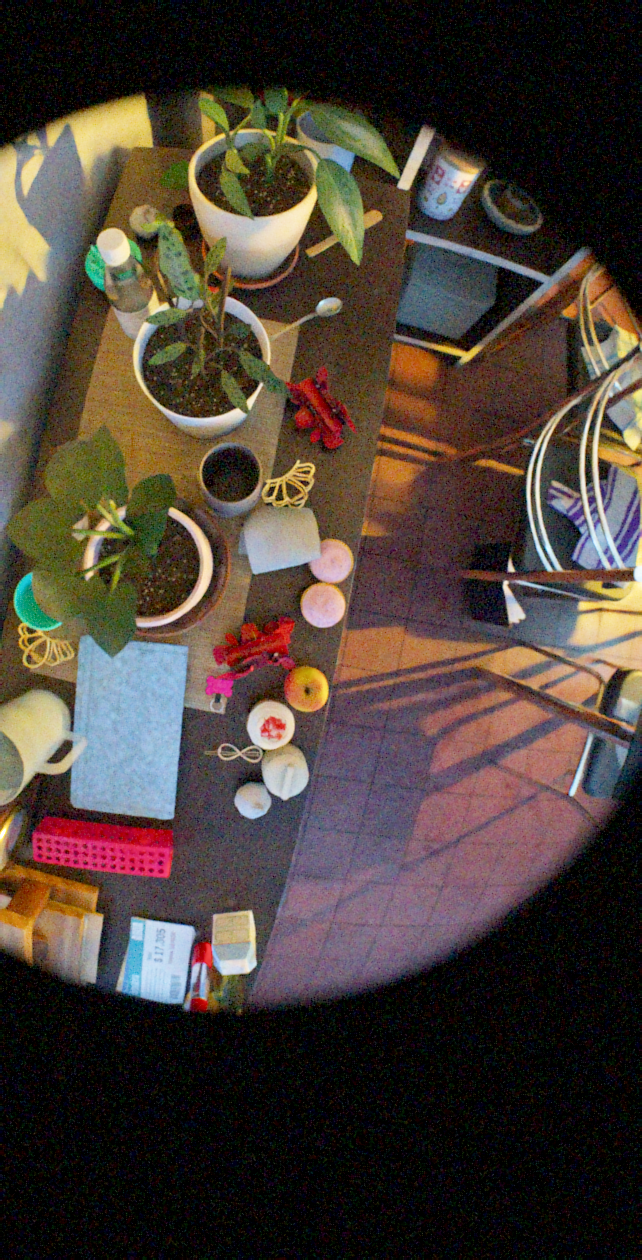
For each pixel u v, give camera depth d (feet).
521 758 4.490
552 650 4.535
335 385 1.978
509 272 3.559
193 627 1.778
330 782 4.484
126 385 1.972
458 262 3.688
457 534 4.583
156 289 1.995
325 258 2.002
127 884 1.890
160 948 1.855
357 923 4.416
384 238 2.008
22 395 1.924
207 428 1.706
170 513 1.537
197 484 1.956
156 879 1.891
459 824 4.462
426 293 3.770
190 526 1.530
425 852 4.450
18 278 1.646
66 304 2.114
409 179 2.420
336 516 1.955
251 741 1.918
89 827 1.852
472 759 4.491
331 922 4.417
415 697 4.518
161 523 1.190
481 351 4.661
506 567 3.867
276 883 1.891
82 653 1.892
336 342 1.985
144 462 1.959
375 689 4.522
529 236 2.897
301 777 1.751
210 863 1.895
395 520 4.588
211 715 1.922
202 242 2.005
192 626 1.773
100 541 1.577
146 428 1.965
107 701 1.874
